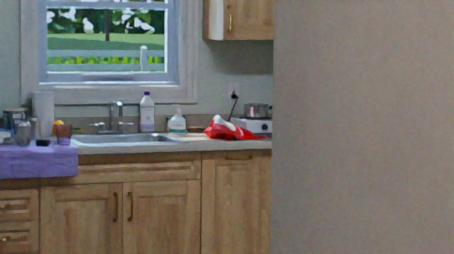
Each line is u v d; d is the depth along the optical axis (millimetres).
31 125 5157
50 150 4821
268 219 5308
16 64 5348
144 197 5064
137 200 5047
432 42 1420
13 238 4845
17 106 5370
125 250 5047
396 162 1536
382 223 1587
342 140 1736
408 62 1492
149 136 5464
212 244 5210
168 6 5683
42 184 4868
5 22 5307
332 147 1780
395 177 1540
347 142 1715
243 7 5437
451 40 1368
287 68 1998
